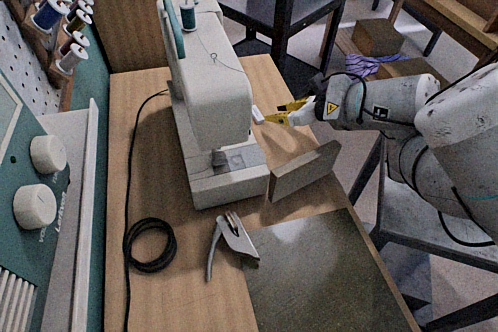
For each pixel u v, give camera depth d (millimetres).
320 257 607
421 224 686
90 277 545
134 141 789
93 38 909
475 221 330
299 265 596
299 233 639
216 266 592
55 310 193
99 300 566
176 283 570
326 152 644
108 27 915
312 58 2393
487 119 246
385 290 571
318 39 2576
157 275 578
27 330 168
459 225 688
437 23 1322
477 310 844
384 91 549
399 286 1066
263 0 1505
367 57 1965
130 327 522
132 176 720
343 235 639
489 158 253
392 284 580
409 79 530
